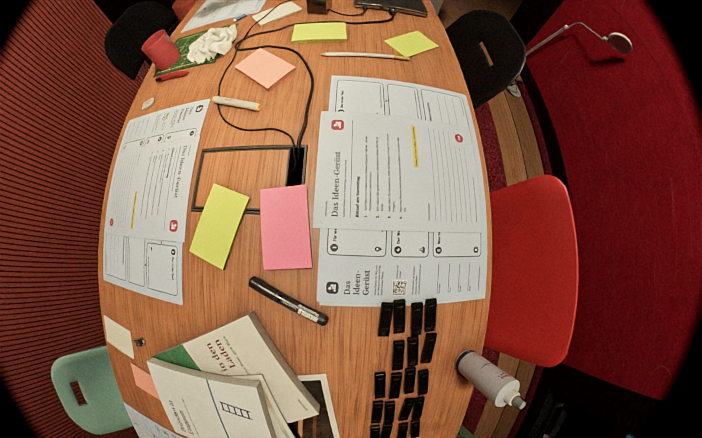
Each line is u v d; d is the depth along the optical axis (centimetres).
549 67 67.2
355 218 33.3
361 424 27.6
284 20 41.2
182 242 32.3
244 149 35.4
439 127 36.0
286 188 33.0
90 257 76.0
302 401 26.0
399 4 40.8
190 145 35.1
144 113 36.9
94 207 81.0
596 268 50.3
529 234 36.2
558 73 62.1
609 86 31.5
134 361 27.7
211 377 24.7
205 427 21.8
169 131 35.8
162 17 49.7
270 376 26.7
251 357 27.2
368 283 31.9
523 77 92.6
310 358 29.9
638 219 27.8
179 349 26.8
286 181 34.2
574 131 62.6
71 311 52.0
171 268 31.6
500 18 36.7
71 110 48.9
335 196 33.7
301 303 30.3
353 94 36.9
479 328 30.6
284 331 30.6
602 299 42.7
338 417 27.9
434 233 33.1
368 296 31.6
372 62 38.5
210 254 31.4
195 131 35.7
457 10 145.9
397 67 38.5
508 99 123.0
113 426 26.1
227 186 34.0
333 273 32.1
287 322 30.8
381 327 30.1
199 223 32.1
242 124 35.9
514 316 37.8
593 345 39.3
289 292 31.6
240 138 35.4
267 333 30.2
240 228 33.0
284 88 37.2
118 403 38.0
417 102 36.9
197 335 29.9
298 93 37.0
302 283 31.9
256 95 36.9
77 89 47.7
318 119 36.1
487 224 33.6
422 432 26.9
